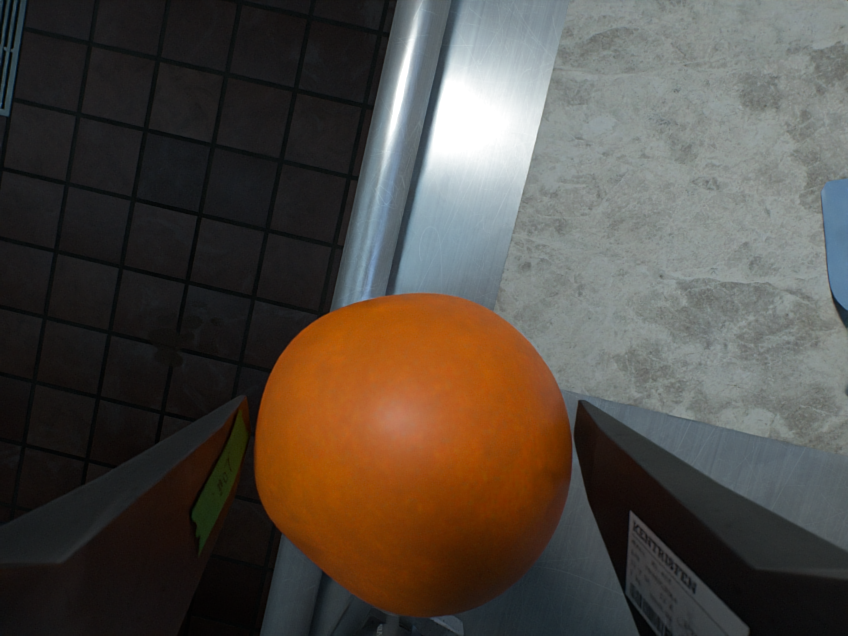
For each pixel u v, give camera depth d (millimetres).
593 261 390
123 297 1302
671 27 374
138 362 1314
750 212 382
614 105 380
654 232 386
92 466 1342
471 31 383
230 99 1251
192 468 98
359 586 112
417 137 353
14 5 1253
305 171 1258
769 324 389
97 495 83
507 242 394
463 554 100
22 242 1302
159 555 89
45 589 66
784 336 389
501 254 395
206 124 1258
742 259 385
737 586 72
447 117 388
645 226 386
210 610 1362
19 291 1311
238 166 1263
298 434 104
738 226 384
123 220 1285
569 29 377
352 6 1221
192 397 1316
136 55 1253
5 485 1356
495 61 384
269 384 121
